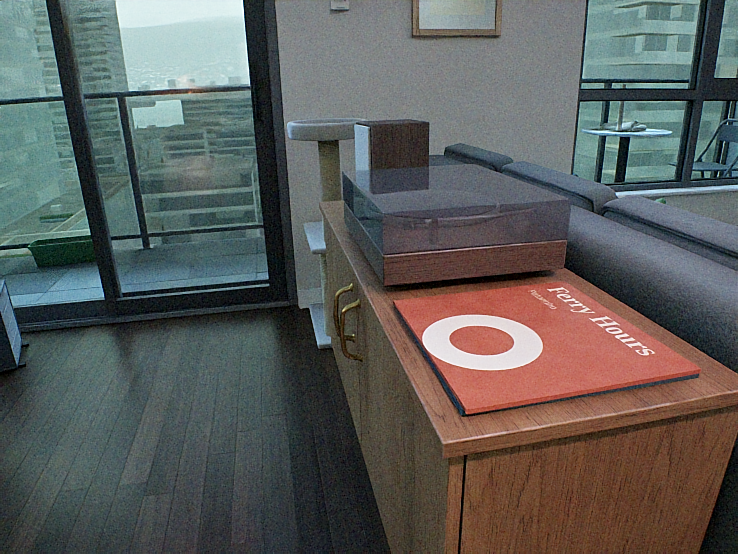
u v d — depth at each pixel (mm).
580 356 659
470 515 586
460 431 544
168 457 1551
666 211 996
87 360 2129
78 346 2250
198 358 2128
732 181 2921
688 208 2859
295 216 2441
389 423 868
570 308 798
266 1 2119
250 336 2306
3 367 2019
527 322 757
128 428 1689
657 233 976
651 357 649
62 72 2083
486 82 2394
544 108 2492
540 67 2418
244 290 2571
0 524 1296
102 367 2072
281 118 2296
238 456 1552
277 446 1593
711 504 674
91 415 1760
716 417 614
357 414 1275
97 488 1427
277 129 2309
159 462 1530
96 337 2330
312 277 2563
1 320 1967
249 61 2214
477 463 560
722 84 2707
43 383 1961
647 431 596
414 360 687
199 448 1590
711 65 2655
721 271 797
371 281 964
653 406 572
